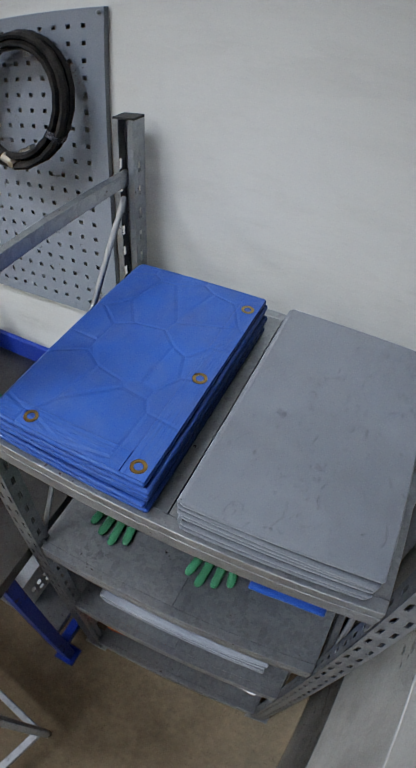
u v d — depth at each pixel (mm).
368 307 890
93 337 772
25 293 1336
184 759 1350
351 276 865
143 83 778
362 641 599
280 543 532
